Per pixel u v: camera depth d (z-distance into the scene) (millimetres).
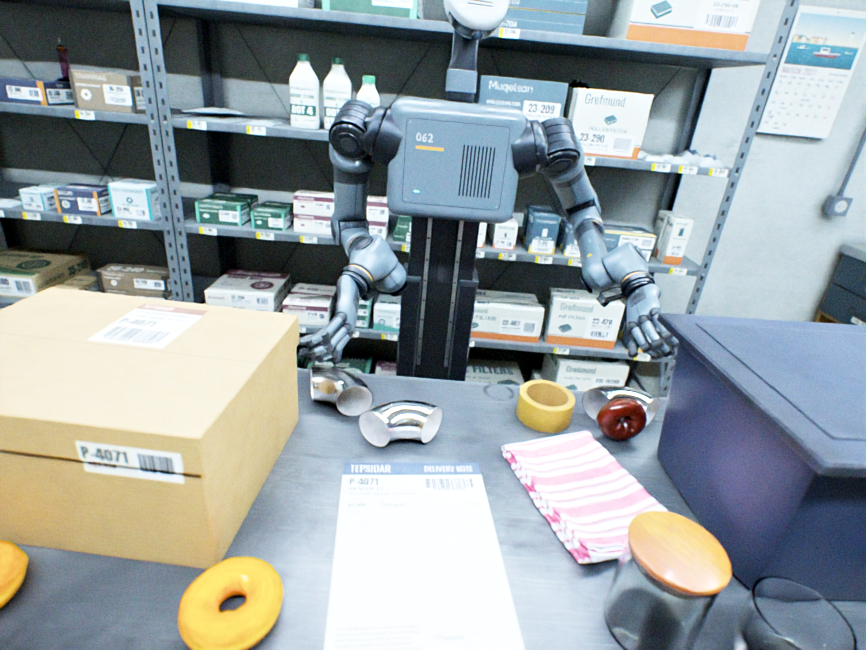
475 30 947
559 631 548
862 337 754
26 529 577
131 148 2169
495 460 795
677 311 2460
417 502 700
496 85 1655
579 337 2020
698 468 710
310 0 1724
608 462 787
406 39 1919
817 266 2353
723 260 2347
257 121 1716
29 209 1838
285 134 1685
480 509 698
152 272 1982
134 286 1977
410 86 2053
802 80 1997
